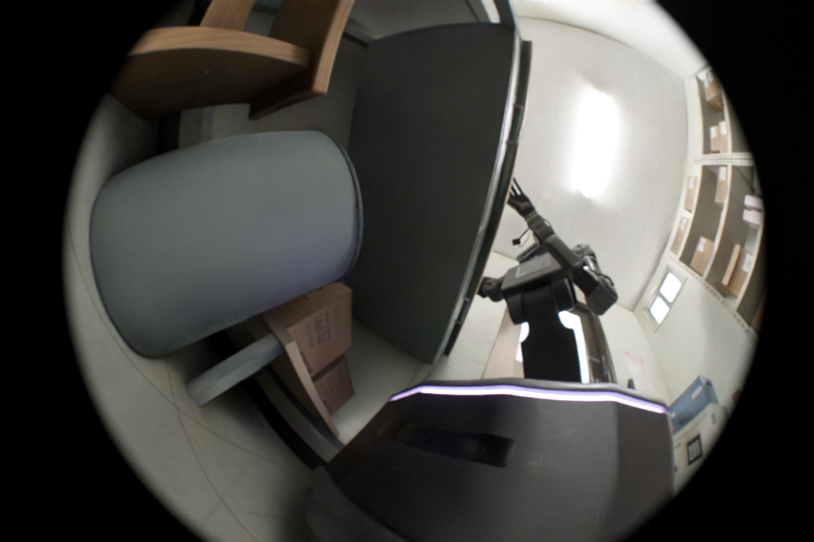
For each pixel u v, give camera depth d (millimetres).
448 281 609
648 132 828
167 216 64
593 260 549
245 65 80
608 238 1531
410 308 732
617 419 64
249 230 122
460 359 929
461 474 78
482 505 51
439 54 371
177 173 69
